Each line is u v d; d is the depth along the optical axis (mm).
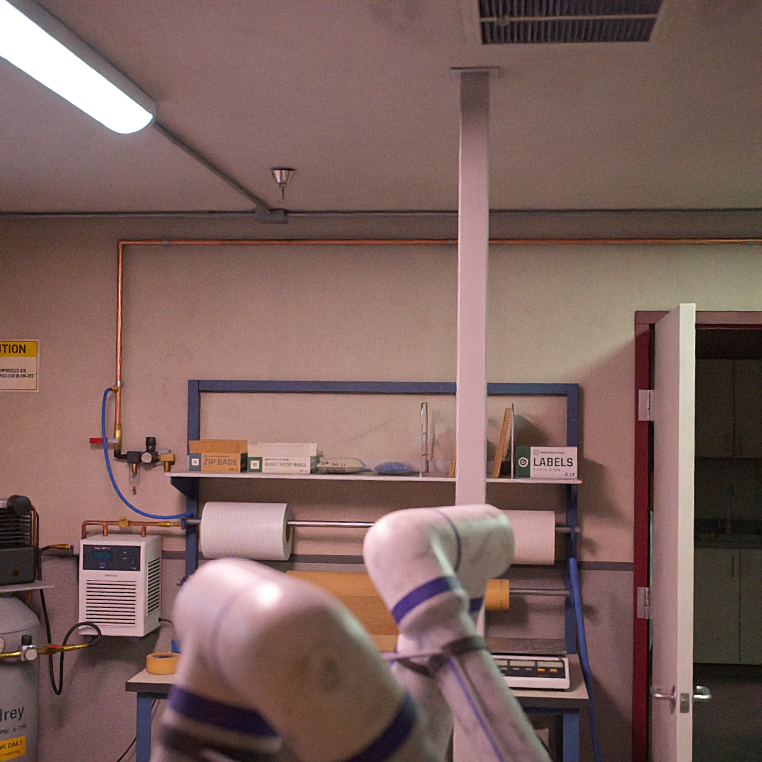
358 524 4643
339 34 2417
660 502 4337
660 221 4699
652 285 4698
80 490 4922
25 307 4961
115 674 4893
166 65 2657
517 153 3557
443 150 3527
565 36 2407
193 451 4602
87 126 3265
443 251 4785
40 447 4943
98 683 4900
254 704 1109
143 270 4912
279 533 4580
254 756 1186
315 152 3576
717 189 4118
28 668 4512
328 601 1115
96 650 4903
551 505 4723
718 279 4672
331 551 4810
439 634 1804
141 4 2246
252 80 2774
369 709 1088
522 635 4726
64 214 4776
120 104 2753
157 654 4313
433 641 1805
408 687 2003
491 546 1975
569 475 4461
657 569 4445
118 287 4874
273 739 1206
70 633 4589
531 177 3936
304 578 4624
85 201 4520
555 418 4727
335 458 4576
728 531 8857
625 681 4681
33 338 4955
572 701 3962
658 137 3322
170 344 4894
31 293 4959
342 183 4083
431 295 4787
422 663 1989
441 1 2211
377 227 4815
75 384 4933
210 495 4866
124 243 4874
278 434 4841
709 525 8982
